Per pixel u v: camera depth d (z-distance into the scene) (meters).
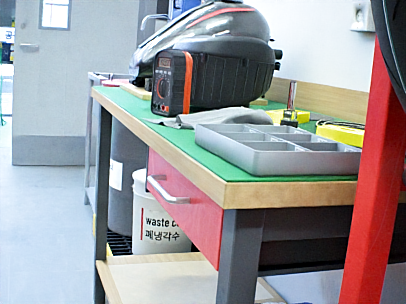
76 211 3.242
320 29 1.694
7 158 4.488
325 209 0.767
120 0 4.265
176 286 1.874
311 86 1.691
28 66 4.135
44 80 4.199
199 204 0.859
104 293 2.083
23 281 2.219
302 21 1.805
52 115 4.278
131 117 1.242
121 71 4.391
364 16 1.409
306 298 1.751
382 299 1.370
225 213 0.750
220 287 0.764
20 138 4.229
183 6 2.490
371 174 0.624
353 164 0.752
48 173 4.105
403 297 1.290
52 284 2.223
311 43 1.748
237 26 1.671
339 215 0.778
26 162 4.284
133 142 2.473
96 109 3.065
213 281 1.941
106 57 4.326
